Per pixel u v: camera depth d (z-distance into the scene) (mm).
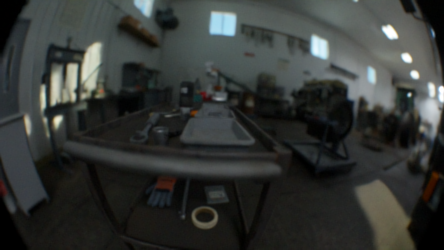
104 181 1150
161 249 306
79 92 1363
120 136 322
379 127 3540
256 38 5545
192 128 420
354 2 2370
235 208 563
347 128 1509
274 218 1010
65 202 621
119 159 141
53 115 881
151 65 4797
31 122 619
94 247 429
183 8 4969
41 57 601
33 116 657
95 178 251
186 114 560
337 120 1471
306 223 899
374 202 849
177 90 5905
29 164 326
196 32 5343
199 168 149
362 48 5578
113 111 2900
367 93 6489
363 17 2853
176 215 487
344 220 801
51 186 653
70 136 1510
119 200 977
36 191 338
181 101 846
